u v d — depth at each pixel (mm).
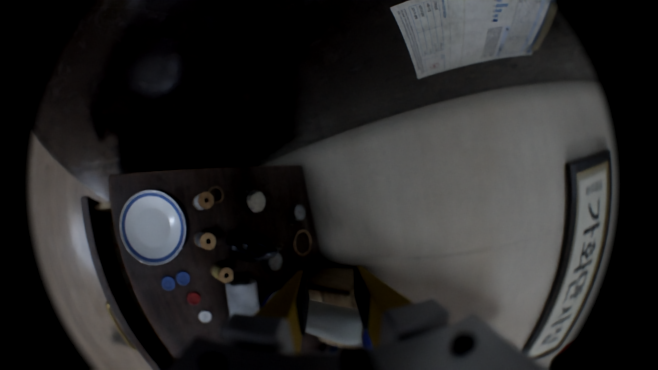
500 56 116
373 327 55
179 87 122
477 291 274
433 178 335
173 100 136
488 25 74
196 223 246
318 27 106
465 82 208
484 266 269
